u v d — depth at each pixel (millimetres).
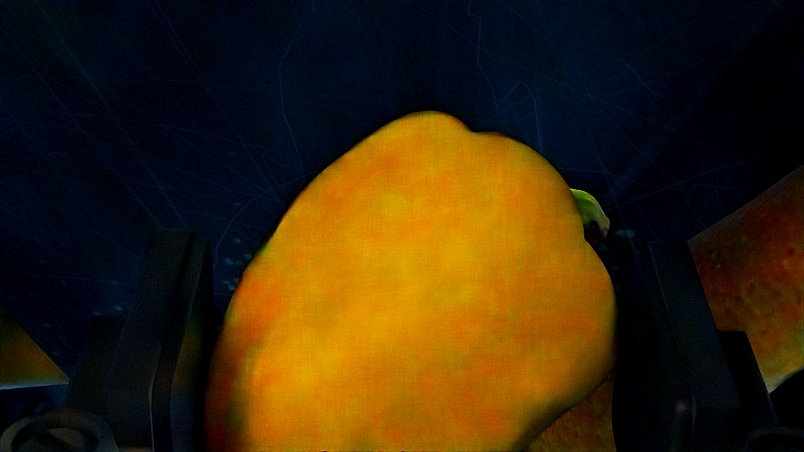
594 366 186
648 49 239
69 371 357
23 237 315
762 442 157
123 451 160
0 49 267
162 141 280
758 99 243
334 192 185
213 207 294
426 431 176
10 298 335
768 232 230
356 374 170
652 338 174
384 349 171
